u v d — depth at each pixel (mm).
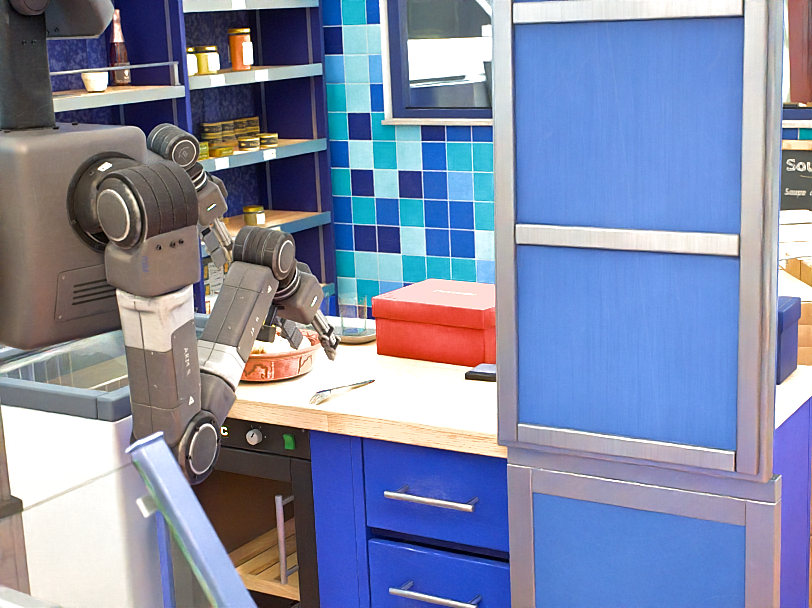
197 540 1025
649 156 1802
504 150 1901
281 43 5251
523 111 1886
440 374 2423
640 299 1842
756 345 1760
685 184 1782
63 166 1684
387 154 5224
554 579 2038
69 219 1698
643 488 1927
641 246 1820
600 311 1876
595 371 1895
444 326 2477
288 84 5273
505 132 1896
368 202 5314
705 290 1793
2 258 1714
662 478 1911
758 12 1687
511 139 1893
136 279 1660
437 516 2209
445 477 2185
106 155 1725
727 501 1865
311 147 5155
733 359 1788
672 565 1931
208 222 2425
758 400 1774
